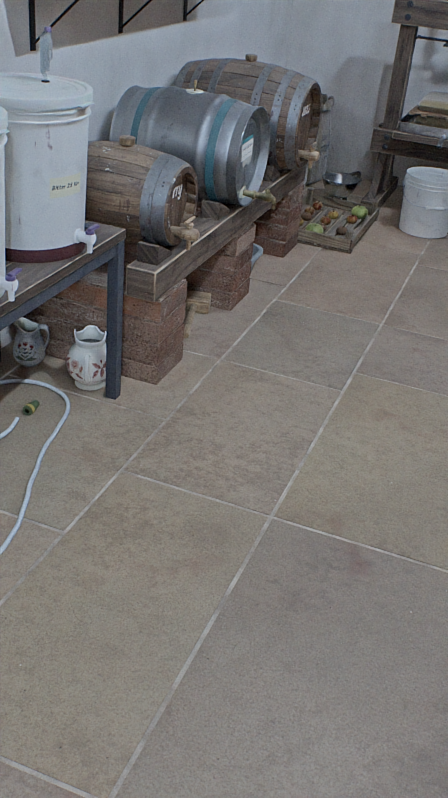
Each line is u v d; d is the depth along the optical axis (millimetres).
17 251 2127
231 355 3000
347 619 1927
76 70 2895
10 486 2244
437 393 2892
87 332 2702
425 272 3868
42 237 2123
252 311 3337
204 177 2972
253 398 2752
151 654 1790
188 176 2710
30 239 2117
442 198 4171
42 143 2001
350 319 3351
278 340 3135
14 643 1784
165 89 3027
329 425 2647
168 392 2739
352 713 1702
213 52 3962
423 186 4158
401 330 3302
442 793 1563
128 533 2121
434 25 4215
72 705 1662
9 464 2328
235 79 3403
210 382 2819
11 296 1907
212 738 1623
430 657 1849
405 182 4250
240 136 2896
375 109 4947
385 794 1551
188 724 1646
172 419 2600
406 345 3190
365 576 2057
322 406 2744
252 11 4297
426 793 1560
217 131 2910
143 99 3014
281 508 2261
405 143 4516
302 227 4215
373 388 2877
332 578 2041
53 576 1967
